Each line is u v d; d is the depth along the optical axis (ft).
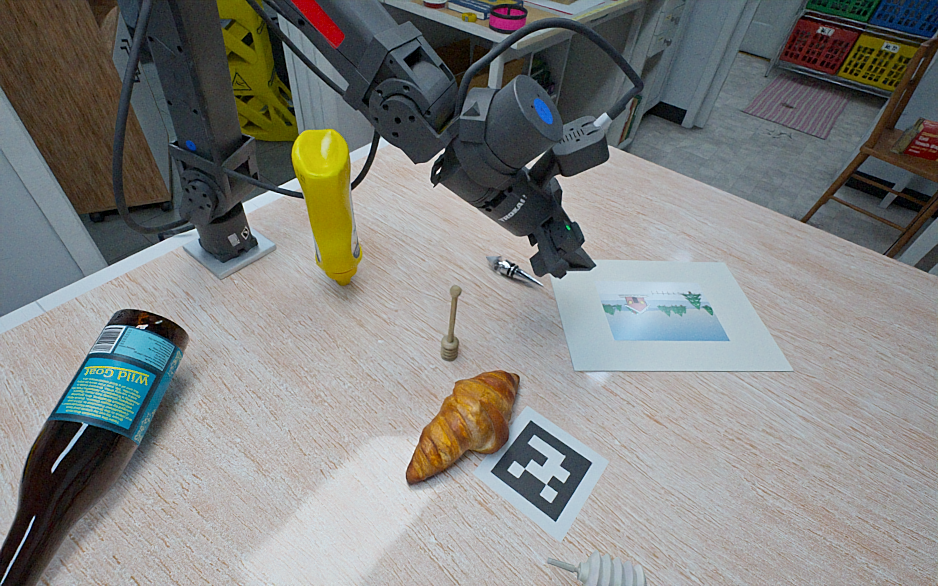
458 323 1.946
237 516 1.374
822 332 2.064
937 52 7.395
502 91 1.261
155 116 7.358
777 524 1.472
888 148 6.910
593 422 1.673
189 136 1.653
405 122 1.303
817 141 10.304
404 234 2.317
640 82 1.344
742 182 8.856
